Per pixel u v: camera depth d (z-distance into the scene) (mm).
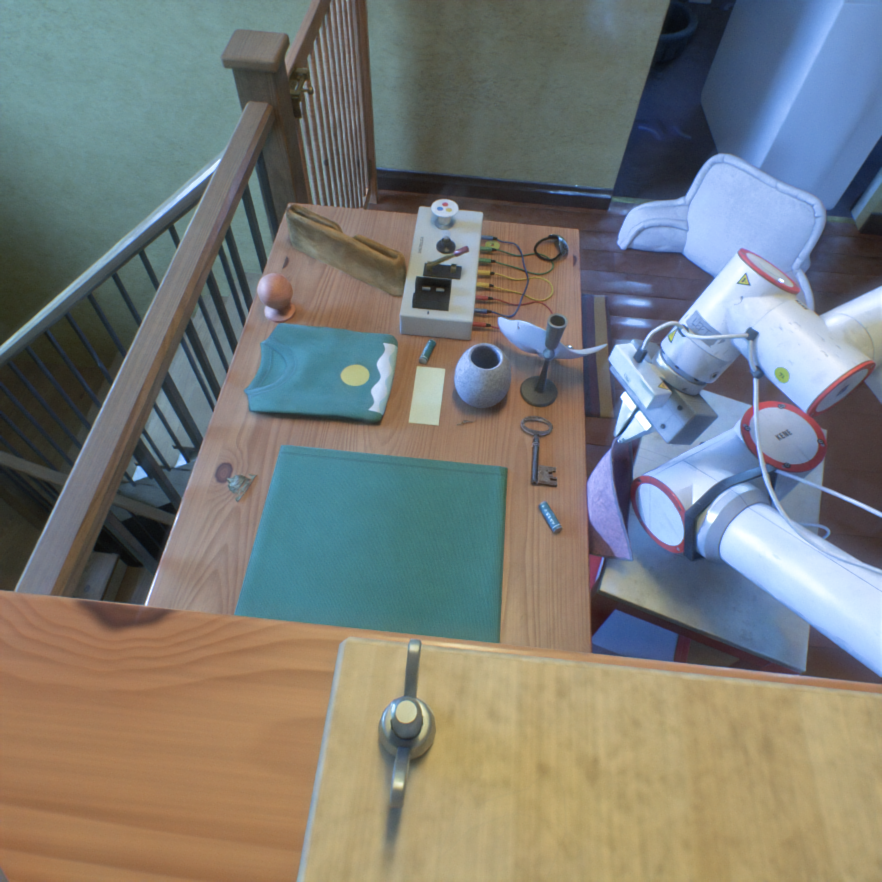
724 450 883
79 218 2882
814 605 707
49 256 3100
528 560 938
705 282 2364
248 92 1195
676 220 2313
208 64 2241
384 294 1220
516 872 124
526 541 955
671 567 1005
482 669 144
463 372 1015
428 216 1270
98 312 1840
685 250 2379
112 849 161
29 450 3515
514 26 2047
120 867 159
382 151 2461
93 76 2316
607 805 131
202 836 163
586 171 2452
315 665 187
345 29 1840
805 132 2292
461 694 141
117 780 169
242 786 170
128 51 2228
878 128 2276
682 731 139
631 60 2100
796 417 911
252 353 1130
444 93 2250
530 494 998
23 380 2175
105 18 2142
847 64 2092
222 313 1128
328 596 893
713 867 126
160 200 2756
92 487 757
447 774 133
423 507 973
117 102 2393
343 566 918
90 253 3057
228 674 185
